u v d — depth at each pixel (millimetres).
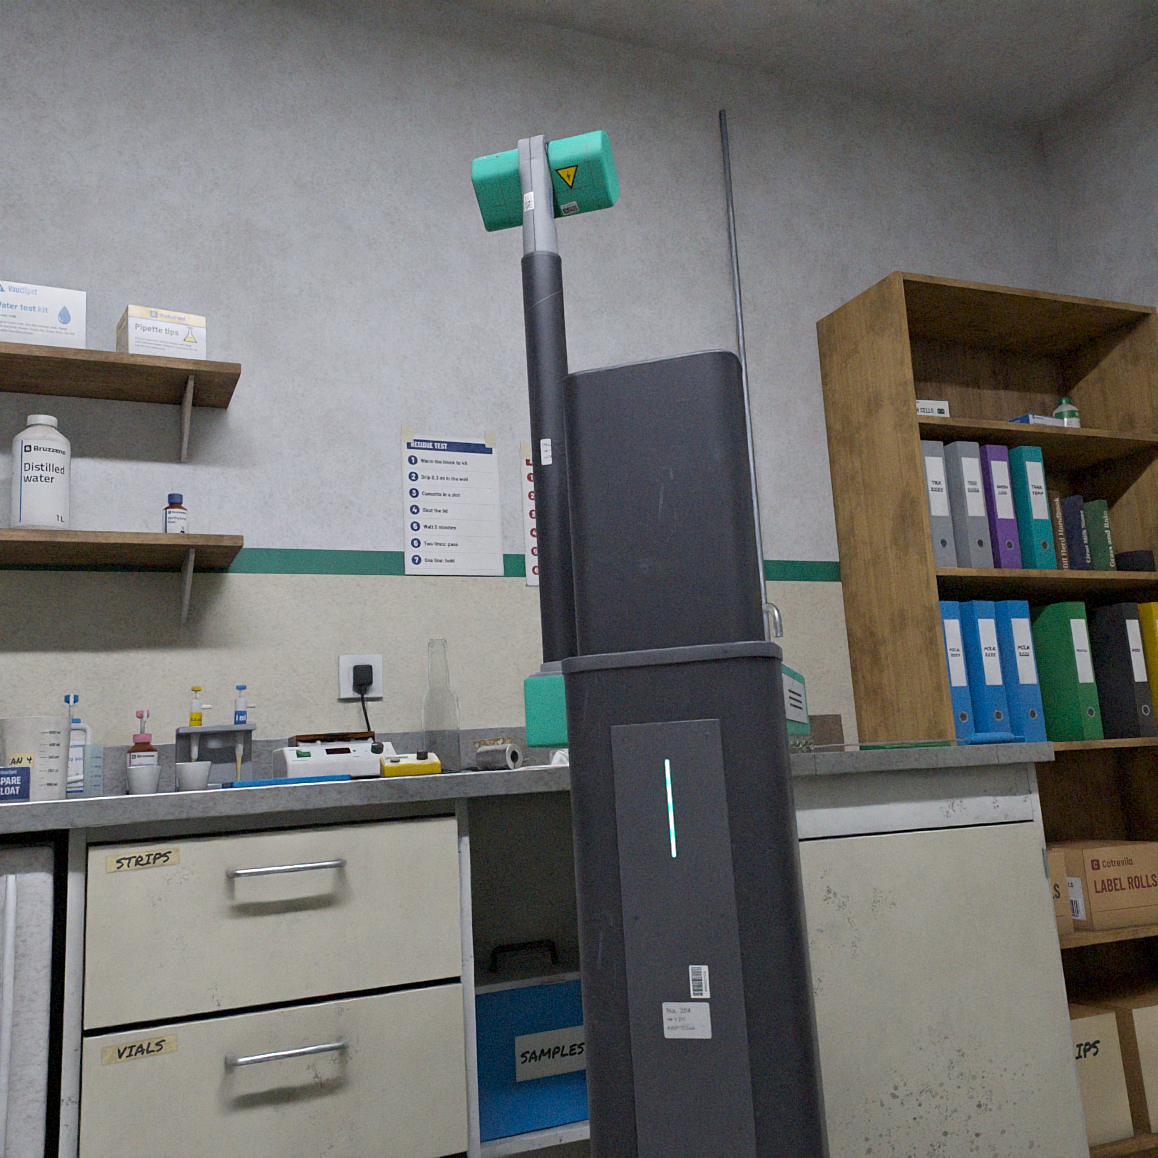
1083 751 2906
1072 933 2464
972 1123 1876
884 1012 1849
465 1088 1566
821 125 2959
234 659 2128
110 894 1437
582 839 1177
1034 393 3073
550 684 1303
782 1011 1095
